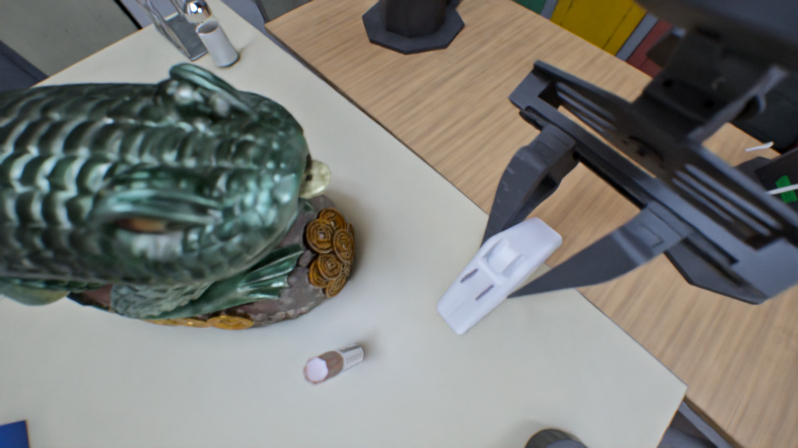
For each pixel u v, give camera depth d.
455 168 0.401
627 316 0.314
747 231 0.114
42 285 0.146
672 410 0.213
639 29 0.798
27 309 0.257
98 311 0.255
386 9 0.488
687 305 0.316
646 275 0.333
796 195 0.261
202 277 0.121
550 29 0.534
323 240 0.226
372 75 0.485
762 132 1.068
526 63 0.492
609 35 0.866
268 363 0.236
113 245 0.110
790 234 0.089
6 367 0.235
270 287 0.203
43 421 0.218
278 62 0.395
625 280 0.331
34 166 0.110
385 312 0.252
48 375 0.232
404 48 0.500
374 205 0.296
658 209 0.113
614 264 0.118
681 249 0.336
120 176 0.100
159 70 0.398
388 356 0.237
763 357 0.290
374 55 0.507
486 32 0.531
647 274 0.333
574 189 0.384
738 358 0.291
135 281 0.119
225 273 0.124
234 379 0.231
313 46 0.523
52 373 0.233
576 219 0.365
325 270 0.223
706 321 0.308
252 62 0.397
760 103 0.100
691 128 0.096
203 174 0.117
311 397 0.225
